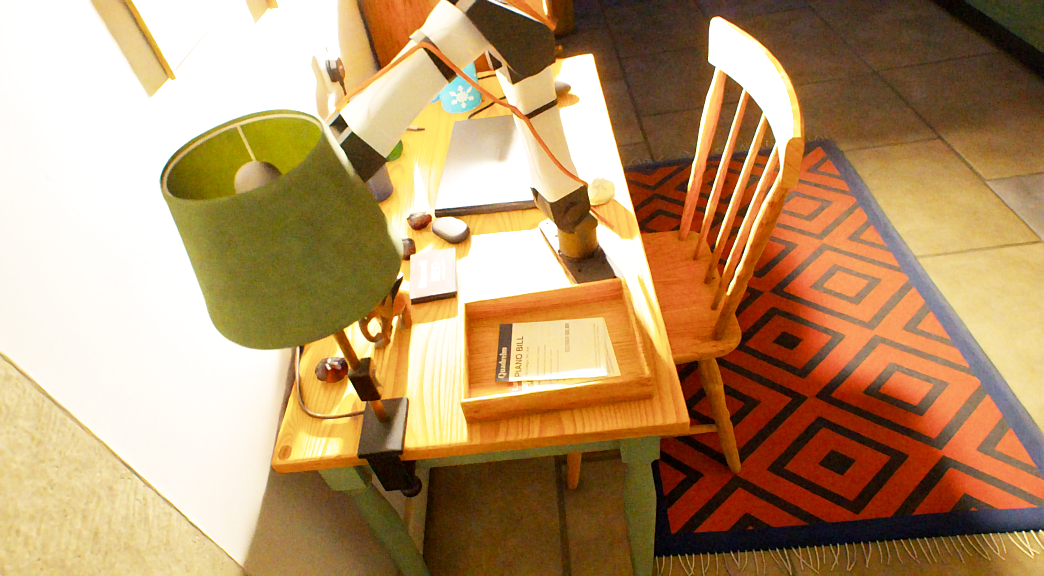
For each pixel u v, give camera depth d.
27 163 0.535
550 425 0.808
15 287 0.508
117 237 0.632
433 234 1.138
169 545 0.646
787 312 1.824
